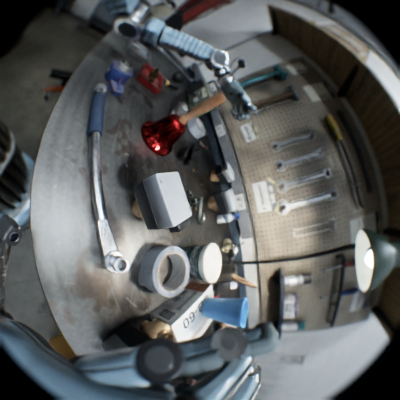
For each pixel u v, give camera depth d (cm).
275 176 55.7
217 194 47.9
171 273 27.7
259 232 59.8
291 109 47.7
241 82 62.3
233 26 59.1
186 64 93.3
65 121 13.5
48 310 29.7
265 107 55.9
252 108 38.2
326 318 29.7
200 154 58.6
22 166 22.1
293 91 42.5
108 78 20.3
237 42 60.6
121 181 23.0
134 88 29.5
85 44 60.7
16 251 26.5
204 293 25.4
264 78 53.4
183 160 44.6
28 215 31.2
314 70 33.6
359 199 28.2
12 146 13.5
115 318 13.7
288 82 45.4
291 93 43.7
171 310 19.9
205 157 63.0
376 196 22.9
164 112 41.1
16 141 30.3
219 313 19.8
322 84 33.4
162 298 23.2
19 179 21.1
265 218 58.4
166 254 23.0
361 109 20.9
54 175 12.2
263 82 54.2
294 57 39.4
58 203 12.3
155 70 34.2
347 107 28.5
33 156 43.5
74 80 13.5
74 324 8.1
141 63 33.9
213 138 74.6
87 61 15.0
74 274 11.7
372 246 8.5
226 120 70.0
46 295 7.0
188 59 92.1
